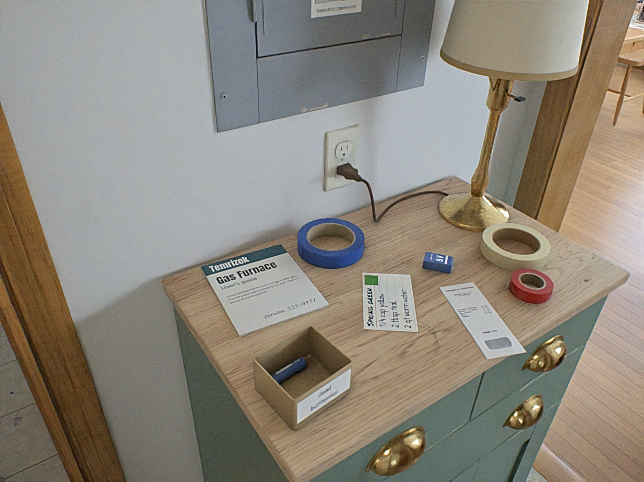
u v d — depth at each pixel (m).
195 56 0.693
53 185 0.670
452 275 0.843
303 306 0.770
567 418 1.697
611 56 1.088
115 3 0.609
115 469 0.969
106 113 0.664
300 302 0.777
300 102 0.819
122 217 0.746
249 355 0.693
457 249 0.902
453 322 0.755
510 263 0.850
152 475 1.063
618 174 3.116
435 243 0.915
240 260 0.856
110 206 0.728
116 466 0.966
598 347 1.959
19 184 0.631
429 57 0.934
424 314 0.767
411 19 0.864
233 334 0.724
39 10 0.570
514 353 0.708
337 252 0.844
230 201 0.840
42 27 0.580
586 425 1.678
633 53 3.633
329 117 0.871
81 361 0.808
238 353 0.696
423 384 0.662
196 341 0.793
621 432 1.660
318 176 0.922
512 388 0.850
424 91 0.969
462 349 0.712
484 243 0.882
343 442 0.591
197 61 0.698
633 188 2.979
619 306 2.151
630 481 1.525
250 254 0.870
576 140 1.177
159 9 0.639
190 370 0.899
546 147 1.163
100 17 0.607
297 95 0.809
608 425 1.680
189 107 0.723
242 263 0.850
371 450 0.662
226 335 0.722
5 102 0.595
